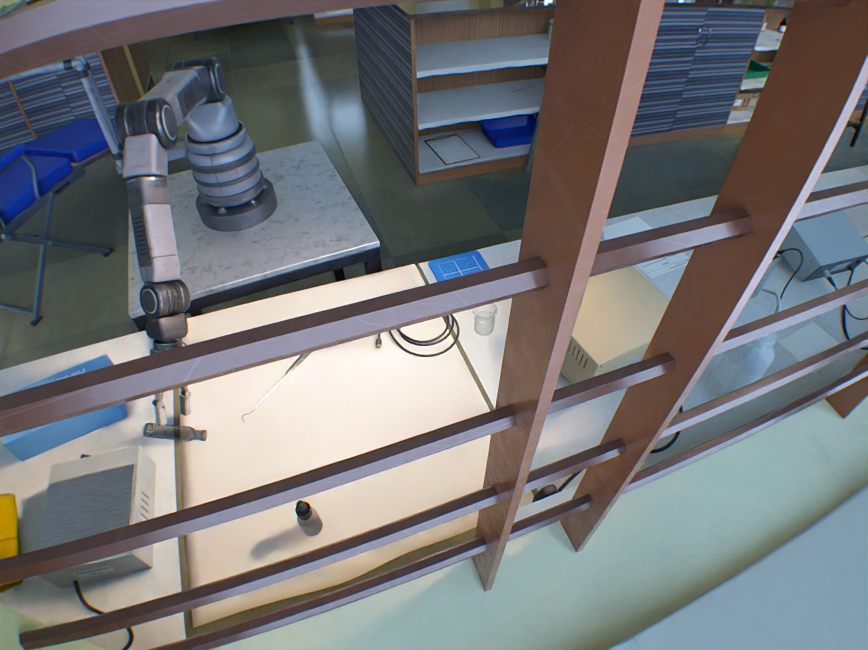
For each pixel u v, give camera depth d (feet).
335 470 0.865
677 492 2.025
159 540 0.785
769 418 1.826
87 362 2.822
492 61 7.964
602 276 3.115
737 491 2.024
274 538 2.358
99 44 0.308
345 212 4.135
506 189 9.062
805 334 3.335
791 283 3.712
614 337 2.762
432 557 1.479
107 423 2.744
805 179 0.658
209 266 3.644
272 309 3.419
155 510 2.425
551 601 1.737
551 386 0.800
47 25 0.280
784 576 0.854
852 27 0.521
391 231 8.134
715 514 1.956
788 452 2.148
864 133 11.761
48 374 2.994
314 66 13.404
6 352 6.234
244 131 3.653
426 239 8.001
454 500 1.221
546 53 8.330
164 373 0.545
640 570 1.809
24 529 2.297
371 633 1.657
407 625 1.678
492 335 3.288
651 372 1.035
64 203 8.763
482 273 0.658
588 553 1.856
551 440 2.757
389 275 3.681
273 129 10.670
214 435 2.742
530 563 1.831
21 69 0.296
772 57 11.557
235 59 13.991
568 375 2.950
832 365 3.146
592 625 1.679
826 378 3.070
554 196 0.604
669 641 1.315
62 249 7.790
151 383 0.543
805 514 1.942
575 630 1.669
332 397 2.934
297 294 3.533
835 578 0.739
